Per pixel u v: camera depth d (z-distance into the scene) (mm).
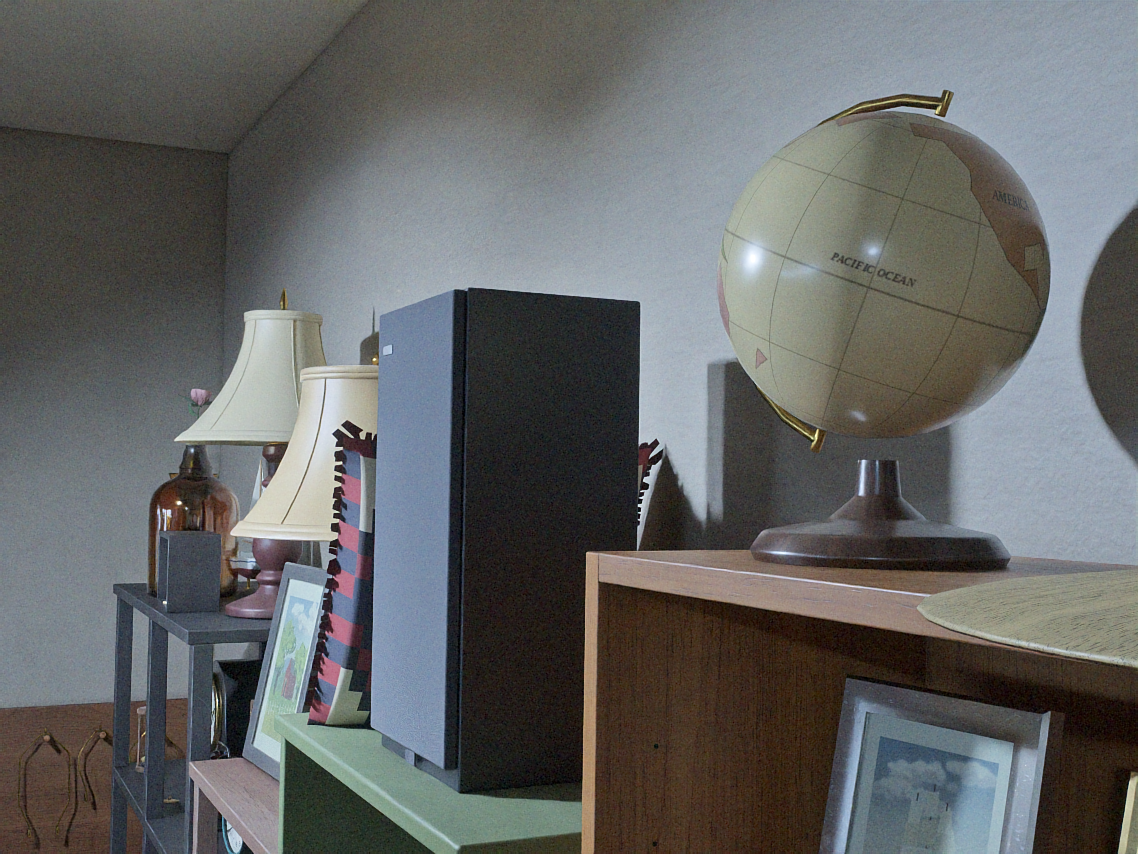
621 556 832
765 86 1230
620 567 832
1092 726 832
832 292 728
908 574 696
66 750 3299
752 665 909
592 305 1099
